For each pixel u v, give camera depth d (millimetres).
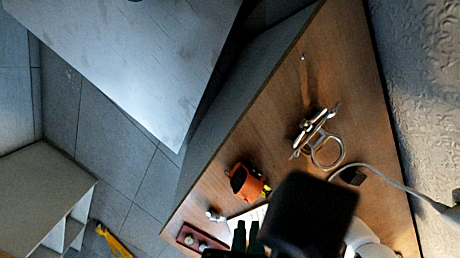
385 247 368
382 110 299
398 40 227
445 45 187
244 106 396
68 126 1170
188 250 623
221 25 368
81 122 1144
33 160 1121
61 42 412
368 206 428
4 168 980
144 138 1173
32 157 1126
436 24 184
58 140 1244
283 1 397
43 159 1174
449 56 190
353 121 314
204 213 498
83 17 381
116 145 1225
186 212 502
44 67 966
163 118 500
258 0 570
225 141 364
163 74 433
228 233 543
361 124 316
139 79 444
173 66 421
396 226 460
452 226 240
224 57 865
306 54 263
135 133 1157
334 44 254
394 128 326
